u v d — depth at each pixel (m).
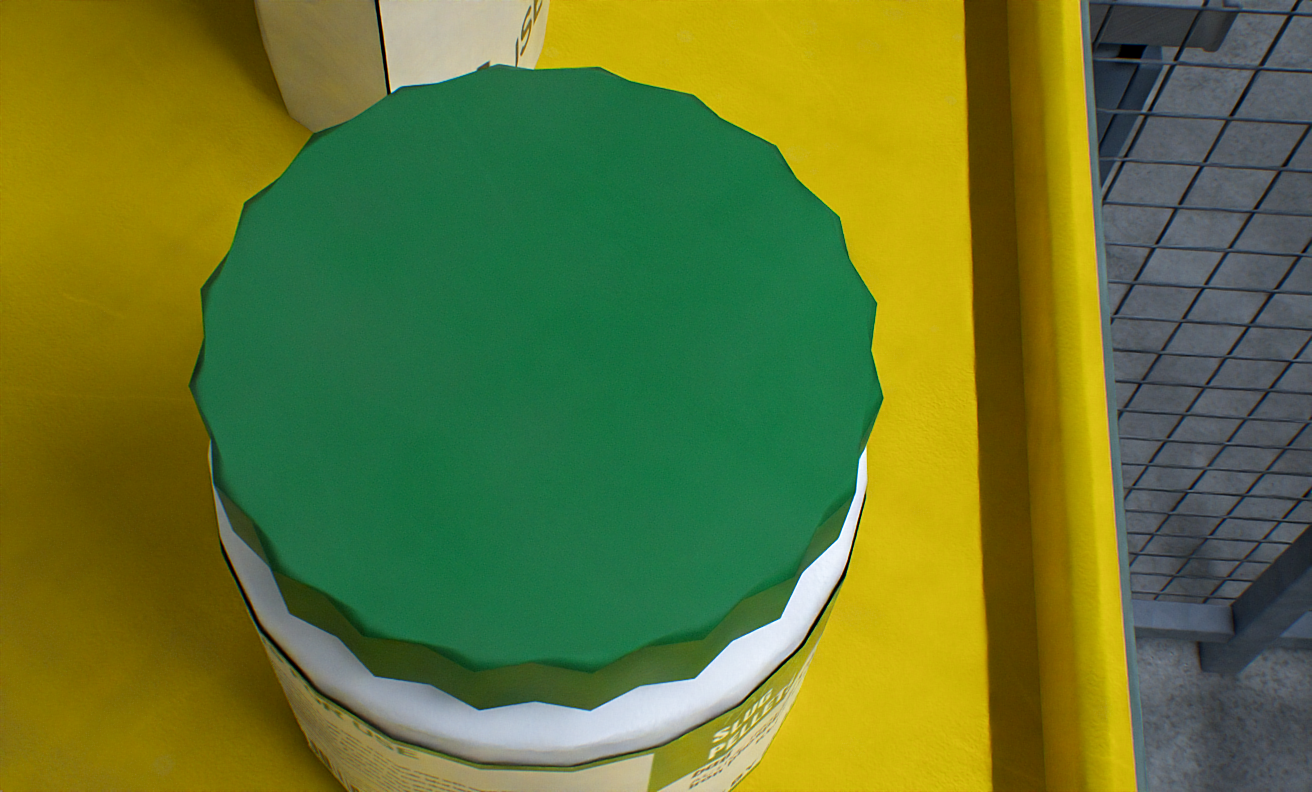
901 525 0.404
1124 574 0.439
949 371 0.422
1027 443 0.414
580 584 0.261
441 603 0.259
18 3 0.454
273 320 0.278
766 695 0.308
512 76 0.300
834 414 0.275
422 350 0.277
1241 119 1.117
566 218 0.288
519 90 0.299
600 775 0.298
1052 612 0.382
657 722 0.284
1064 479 0.383
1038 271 0.414
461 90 0.298
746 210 0.291
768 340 0.280
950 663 0.390
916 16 0.467
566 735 0.281
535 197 0.290
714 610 0.260
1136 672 0.429
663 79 0.455
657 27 0.462
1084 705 0.360
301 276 0.281
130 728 0.375
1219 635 1.847
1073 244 0.406
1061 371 0.393
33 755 0.372
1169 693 1.924
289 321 0.278
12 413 0.405
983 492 0.409
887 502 0.406
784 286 0.285
